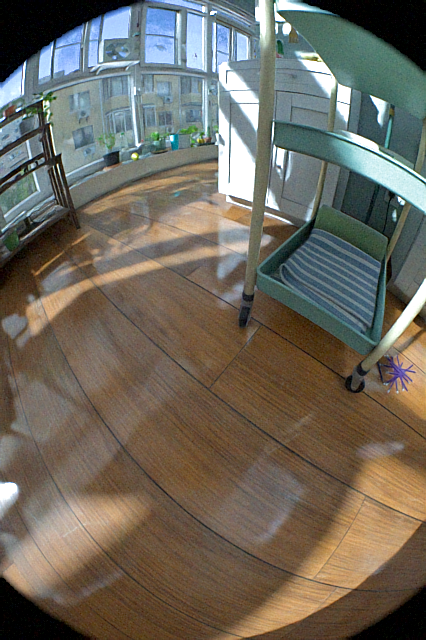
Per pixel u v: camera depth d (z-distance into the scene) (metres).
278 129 0.182
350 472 0.290
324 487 0.282
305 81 0.304
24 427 0.313
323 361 0.442
